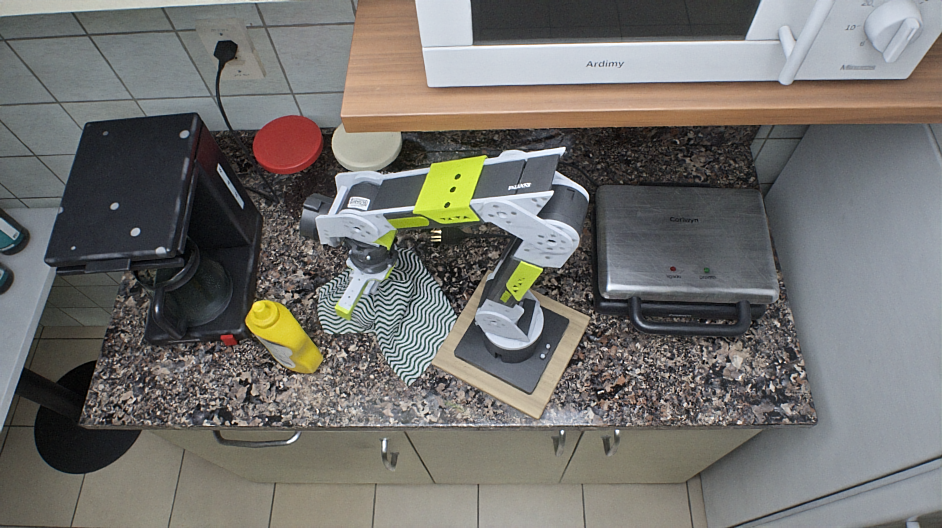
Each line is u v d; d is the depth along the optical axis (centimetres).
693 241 99.2
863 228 93.9
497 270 87.7
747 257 97.4
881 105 57.1
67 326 209.1
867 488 95.1
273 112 116.2
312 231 81.5
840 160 100.0
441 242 111.8
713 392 98.2
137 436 189.7
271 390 101.5
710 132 117.2
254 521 177.3
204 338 103.4
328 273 111.3
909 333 83.2
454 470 148.5
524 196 61.2
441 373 101.6
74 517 179.5
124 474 184.9
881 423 89.6
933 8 49.4
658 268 97.2
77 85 109.8
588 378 100.2
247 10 95.8
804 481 113.2
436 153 122.9
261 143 104.4
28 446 190.0
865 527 95.3
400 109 59.1
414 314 106.6
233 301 104.9
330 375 102.3
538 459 136.2
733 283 95.4
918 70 58.9
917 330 81.5
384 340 100.2
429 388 100.5
